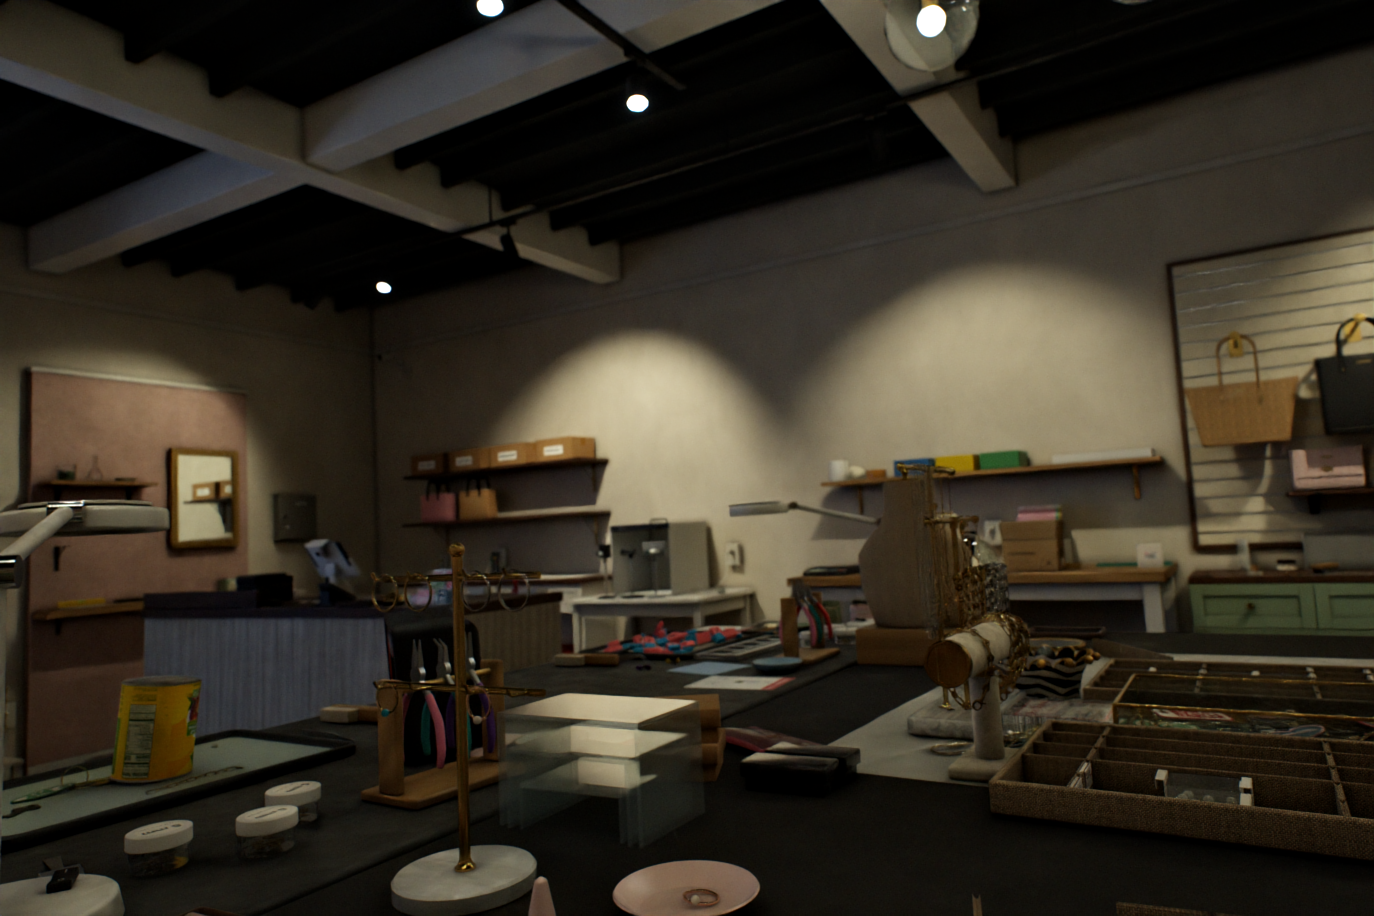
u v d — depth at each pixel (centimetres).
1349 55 382.4
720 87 365.8
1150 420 413.8
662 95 380.5
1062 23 338.9
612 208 495.1
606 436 574.3
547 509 597.0
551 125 410.1
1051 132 441.7
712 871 61.8
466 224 459.9
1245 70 376.3
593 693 140.9
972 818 73.8
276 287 629.5
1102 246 427.5
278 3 311.2
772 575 509.3
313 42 317.9
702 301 541.1
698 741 89.3
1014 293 447.2
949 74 351.4
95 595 512.5
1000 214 451.8
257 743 116.3
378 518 682.3
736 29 330.4
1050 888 59.5
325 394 654.9
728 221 534.1
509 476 615.7
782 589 505.7
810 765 82.3
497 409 624.1
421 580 68.2
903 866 64.4
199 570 562.5
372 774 98.4
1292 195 390.1
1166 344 411.8
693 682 146.1
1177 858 63.7
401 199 424.9
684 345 546.5
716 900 58.1
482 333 634.5
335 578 405.7
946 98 350.8
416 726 101.0
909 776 86.3
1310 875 60.1
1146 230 418.2
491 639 345.2
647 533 547.1
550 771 95.2
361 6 305.2
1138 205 420.4
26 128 392.3
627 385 567.4
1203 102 408.8
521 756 102.5
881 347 481.6
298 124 381.3
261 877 69.3
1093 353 427.4
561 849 71.5
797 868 64.9
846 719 113.0
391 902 62.7
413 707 101.0
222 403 584.3
